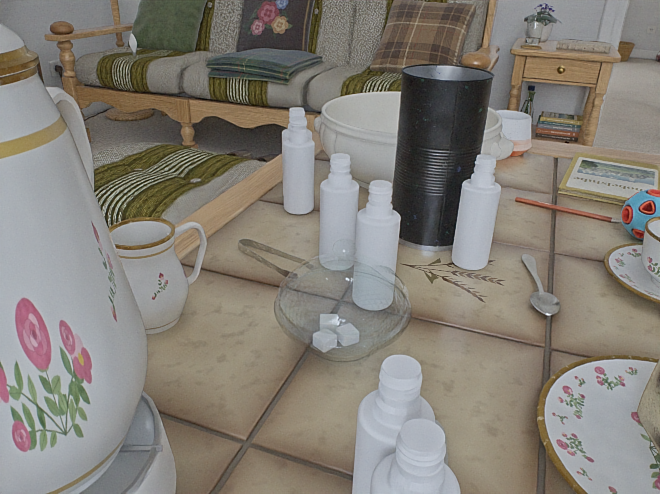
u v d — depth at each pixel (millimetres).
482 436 404
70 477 254
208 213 740
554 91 2734
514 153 980
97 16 3266
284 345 494
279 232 695
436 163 610
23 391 218
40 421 225
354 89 2158
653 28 5821
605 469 370
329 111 892
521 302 565
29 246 209
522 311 550
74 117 320
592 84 2271
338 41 2649
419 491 237
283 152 713
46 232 214
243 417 415
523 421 419
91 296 236
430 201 631
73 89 2677
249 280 596
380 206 501
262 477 368
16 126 202
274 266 603
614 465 373
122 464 366
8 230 202
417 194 634
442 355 487
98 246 242
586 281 606
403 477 241
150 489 294
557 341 508
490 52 2351
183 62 2481
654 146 3034
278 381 452
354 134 757
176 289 491
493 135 773
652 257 566
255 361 473
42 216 212
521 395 444
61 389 228
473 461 384
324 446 393
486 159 569
